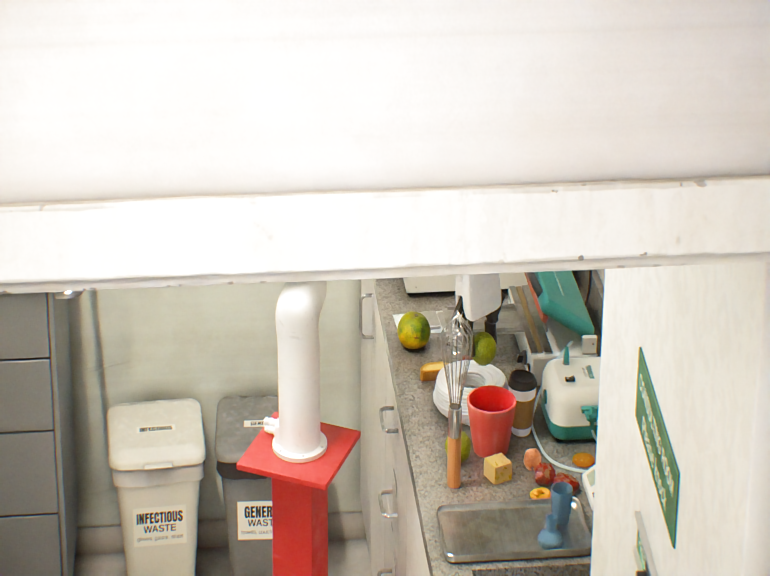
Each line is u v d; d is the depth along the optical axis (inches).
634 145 65.42
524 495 152.18
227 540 216.73
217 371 210.16
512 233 65.45
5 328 185.39
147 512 200.98
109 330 207.16
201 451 199.64
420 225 64.98
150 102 63.01
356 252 65.04
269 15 62.50
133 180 63.82
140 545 202.44
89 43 62.13
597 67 64.35
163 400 208.37
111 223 63.72
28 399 188.08
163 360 209.01
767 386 74.79
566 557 144.83
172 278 65.06
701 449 85.60
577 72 64.33
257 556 204.85
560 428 158.45
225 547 216.83
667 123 65.29
